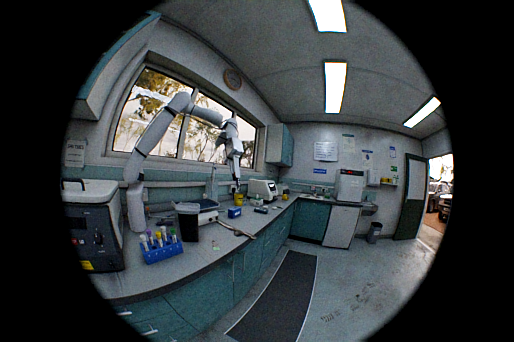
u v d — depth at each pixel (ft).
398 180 3.518
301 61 2.604
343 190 4.979
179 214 1.208
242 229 2.016
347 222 4.561
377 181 4.627
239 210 2.717
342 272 2.759
